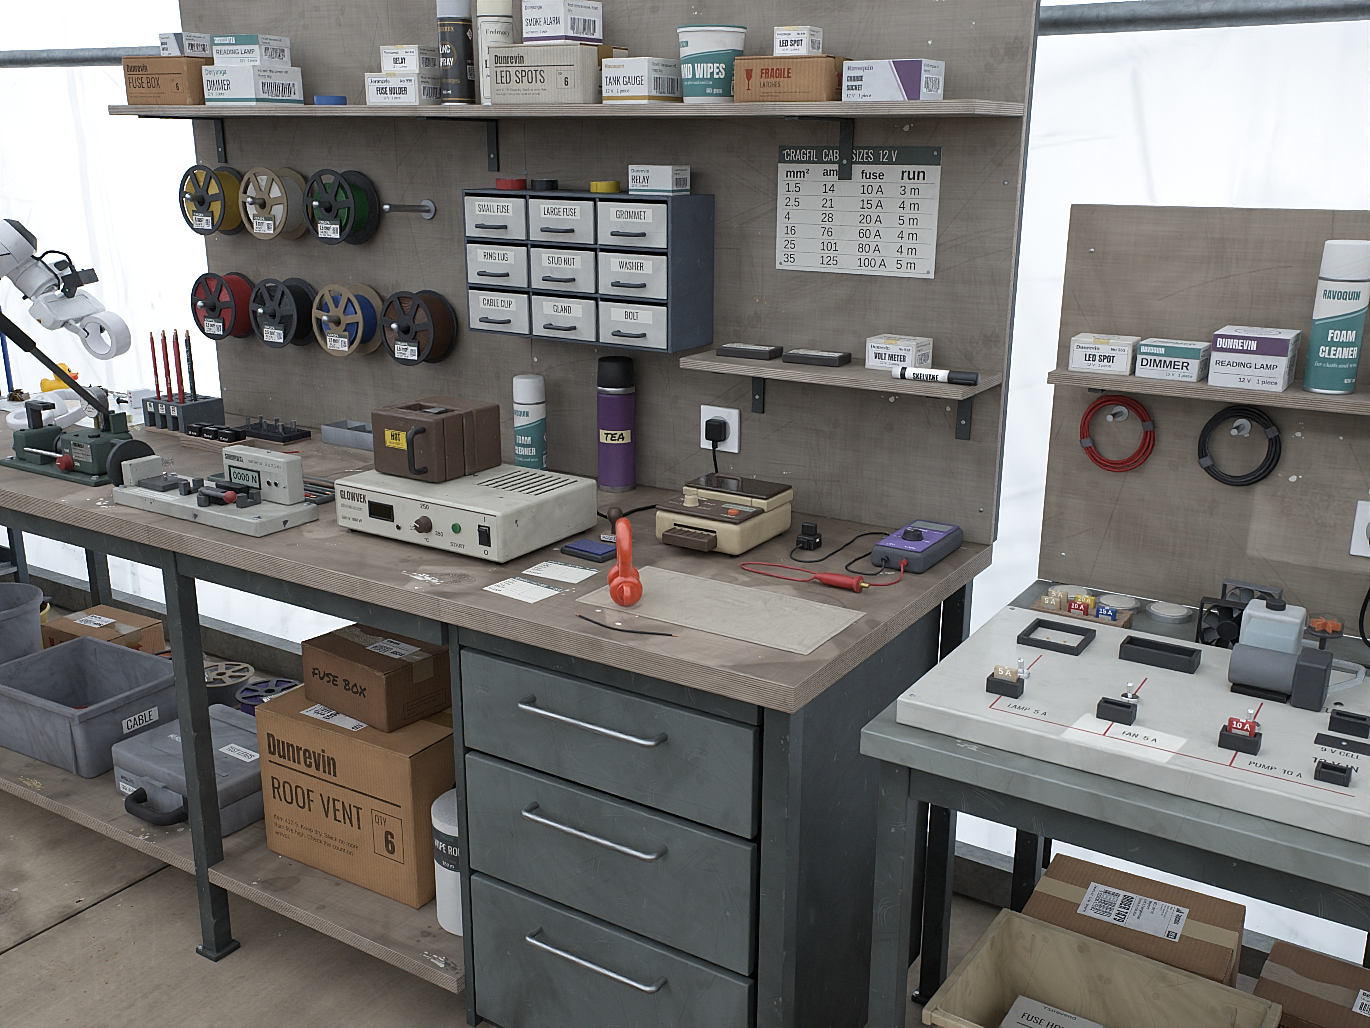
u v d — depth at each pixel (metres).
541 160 2.522
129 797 2.692
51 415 2.944
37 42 3.886
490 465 2.304
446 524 2.107
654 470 2.552
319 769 2.425
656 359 2.486
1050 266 2.420
